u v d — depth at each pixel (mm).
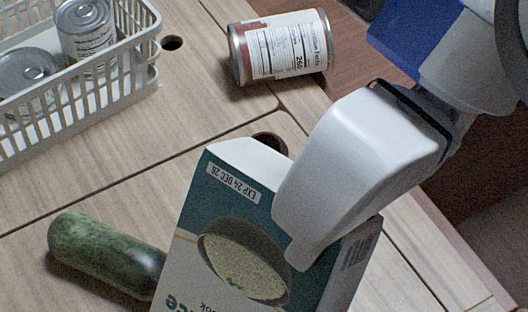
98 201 1008
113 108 1076
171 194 1010
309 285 589
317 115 1072
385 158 479
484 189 1597
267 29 1055
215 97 1093
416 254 954
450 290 927
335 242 574
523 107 520
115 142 1057
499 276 1573
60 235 922
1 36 1133
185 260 644
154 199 1007
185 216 638
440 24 492
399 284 933
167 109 1085
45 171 1035
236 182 608
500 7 396
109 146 1054
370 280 938
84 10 1074
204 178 623
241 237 613
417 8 496
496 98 504
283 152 1007
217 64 1126
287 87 1099
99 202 1007
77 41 1059
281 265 599
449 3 487
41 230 987
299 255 570
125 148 1051
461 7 485
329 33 1058
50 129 1032
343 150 482
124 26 1128
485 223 1640
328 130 485
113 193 1014
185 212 637
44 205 1007
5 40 1139
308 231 495
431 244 961
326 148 485
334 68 1306
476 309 912
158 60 1133
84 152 1050
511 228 1631
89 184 1022
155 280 898
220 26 1168
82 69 988
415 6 496
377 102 517
